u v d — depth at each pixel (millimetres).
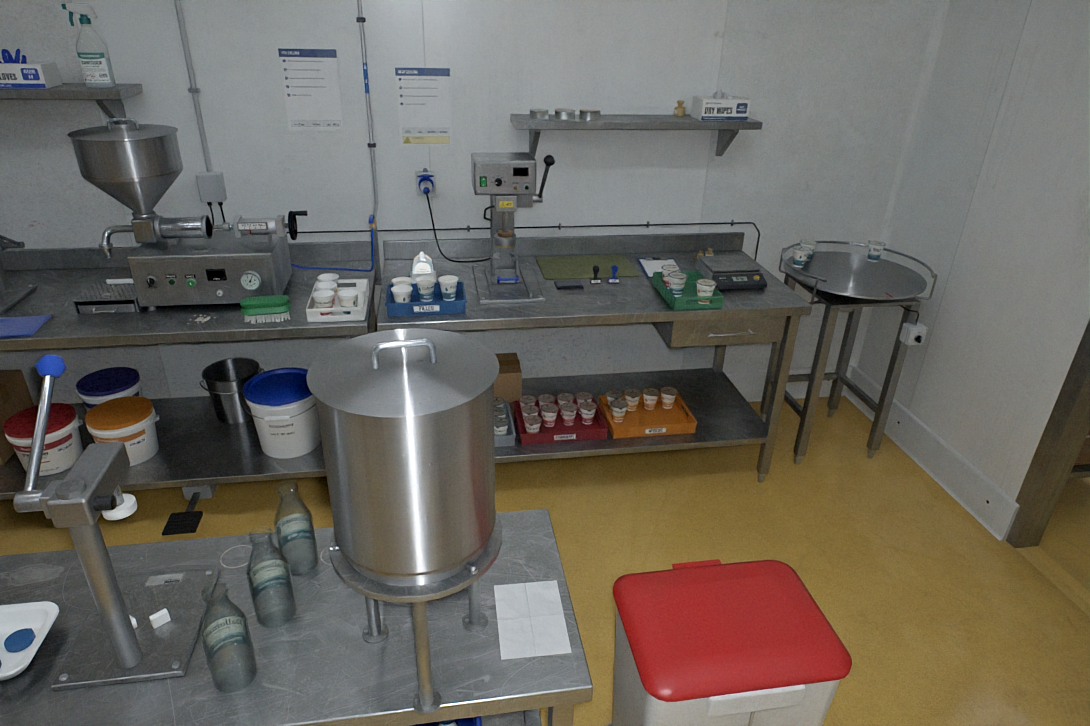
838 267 3060
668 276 2730
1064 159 2437
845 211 3315
